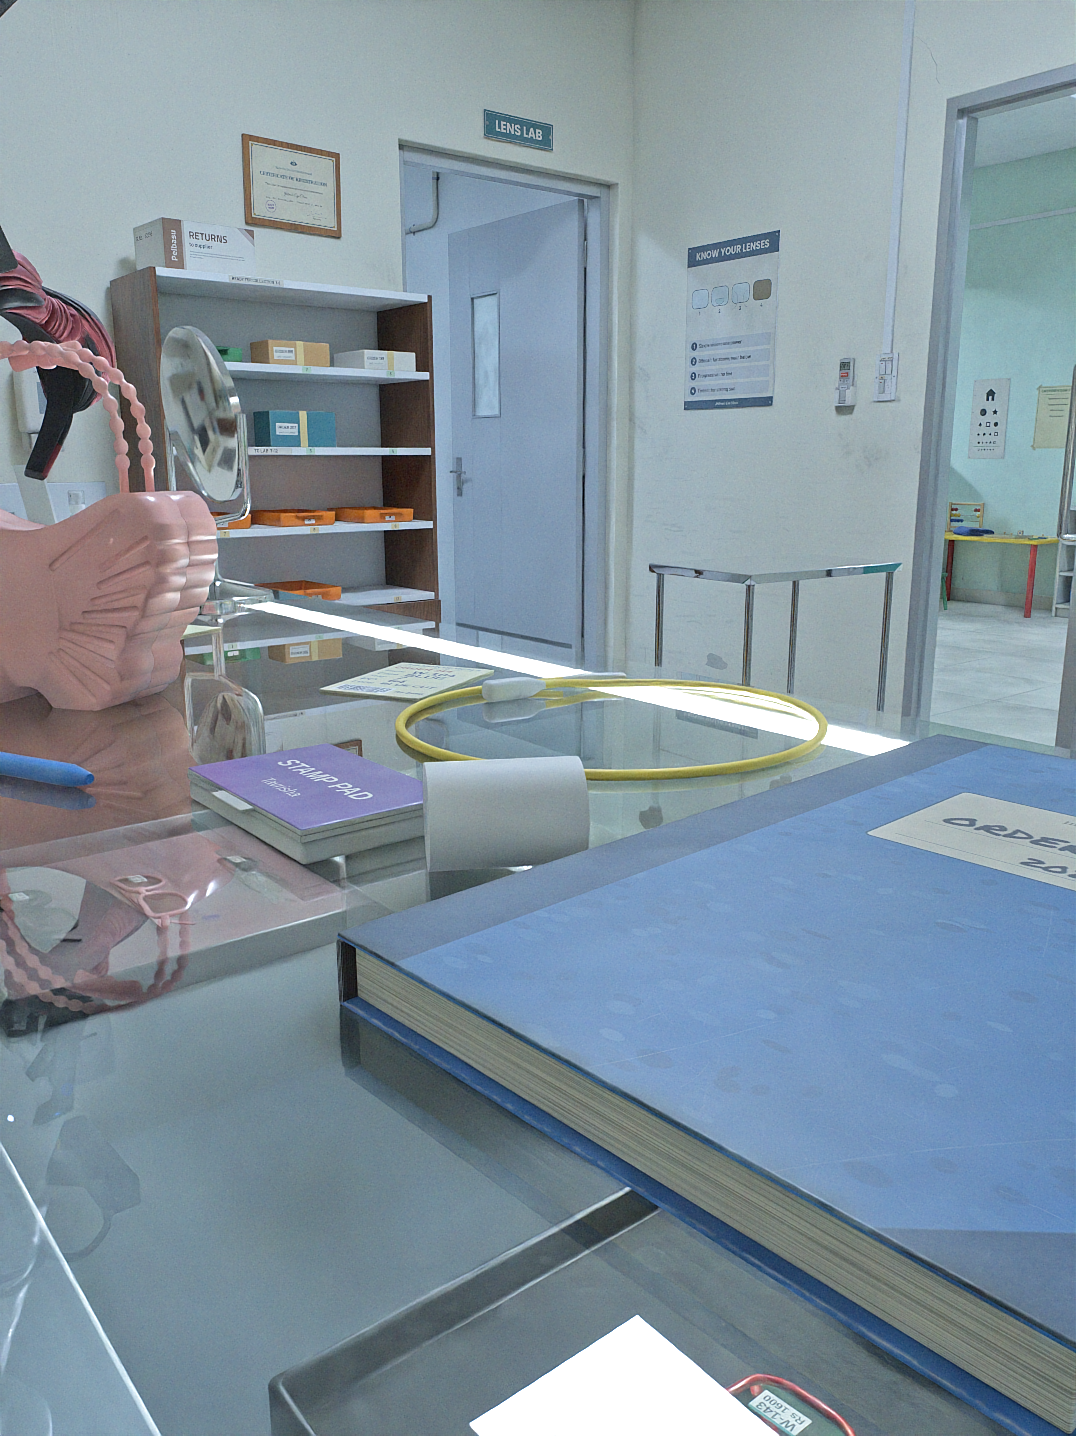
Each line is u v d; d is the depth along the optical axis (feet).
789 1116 0.719
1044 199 24.729
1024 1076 0.765
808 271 12.711
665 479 14.942
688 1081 0.759
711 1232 0.709
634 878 1.126
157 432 10.388
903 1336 0.623
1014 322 25.652
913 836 1.248
